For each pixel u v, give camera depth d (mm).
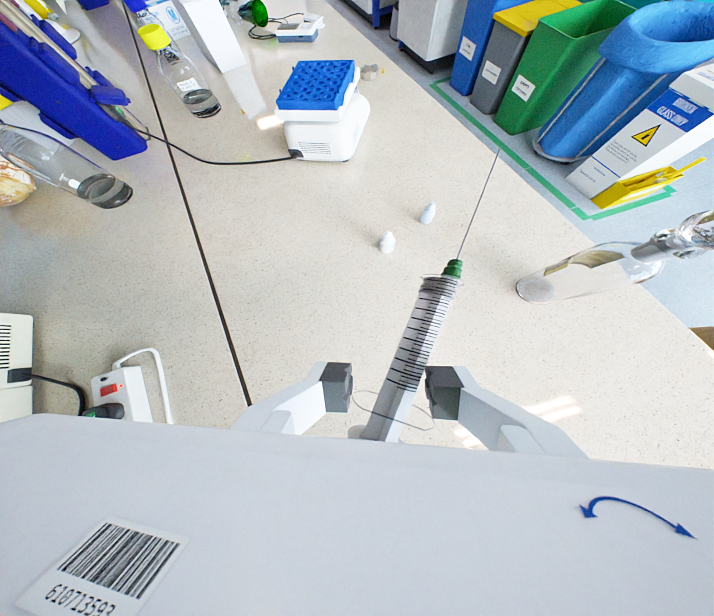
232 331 427
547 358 357
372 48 678
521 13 1297
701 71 891
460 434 336
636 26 1030
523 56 1315
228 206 531
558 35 1138
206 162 582
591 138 1309
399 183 501
